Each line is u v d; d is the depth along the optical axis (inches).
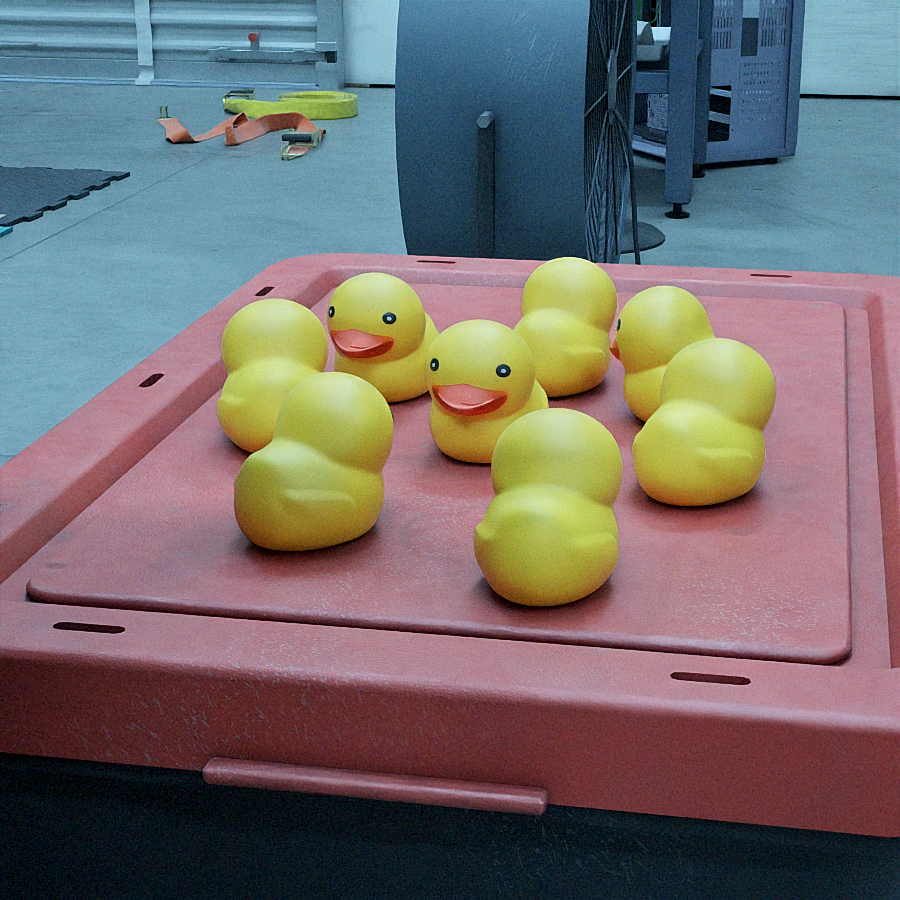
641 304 41.49
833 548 34.84
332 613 32.02
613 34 98.50
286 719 29.40
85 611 31.41
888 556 34.98
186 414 43.82
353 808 31.26
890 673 29.07
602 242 107.35
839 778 27.88
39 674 30.03
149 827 32.26
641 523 36.12
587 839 30.60
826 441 41.04
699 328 41.50
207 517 36.45
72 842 32.72
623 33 103.58
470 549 34.79
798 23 163.68
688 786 28.40
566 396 44.37
